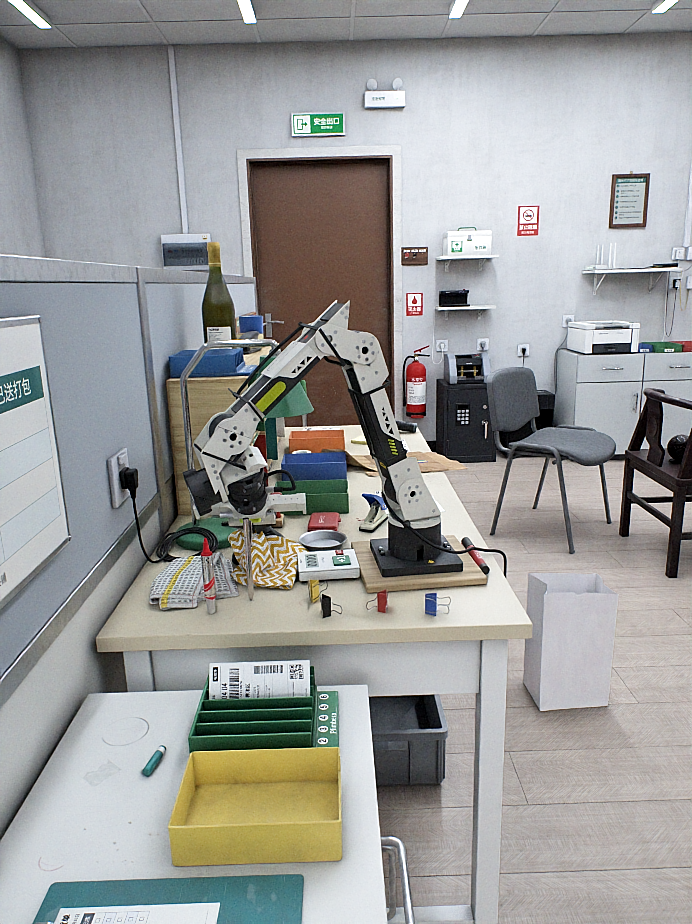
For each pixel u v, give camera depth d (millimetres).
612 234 4793
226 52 4468
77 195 4675
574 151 4652
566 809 1657
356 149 4617
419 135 4612
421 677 1063
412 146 4629
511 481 4357
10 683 758
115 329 1164
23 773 793
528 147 4642
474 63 4506
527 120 4599
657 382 4609
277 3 3843
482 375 4739
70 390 959
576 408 4646
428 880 1471
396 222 4740
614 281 4875
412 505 1160
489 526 3571
